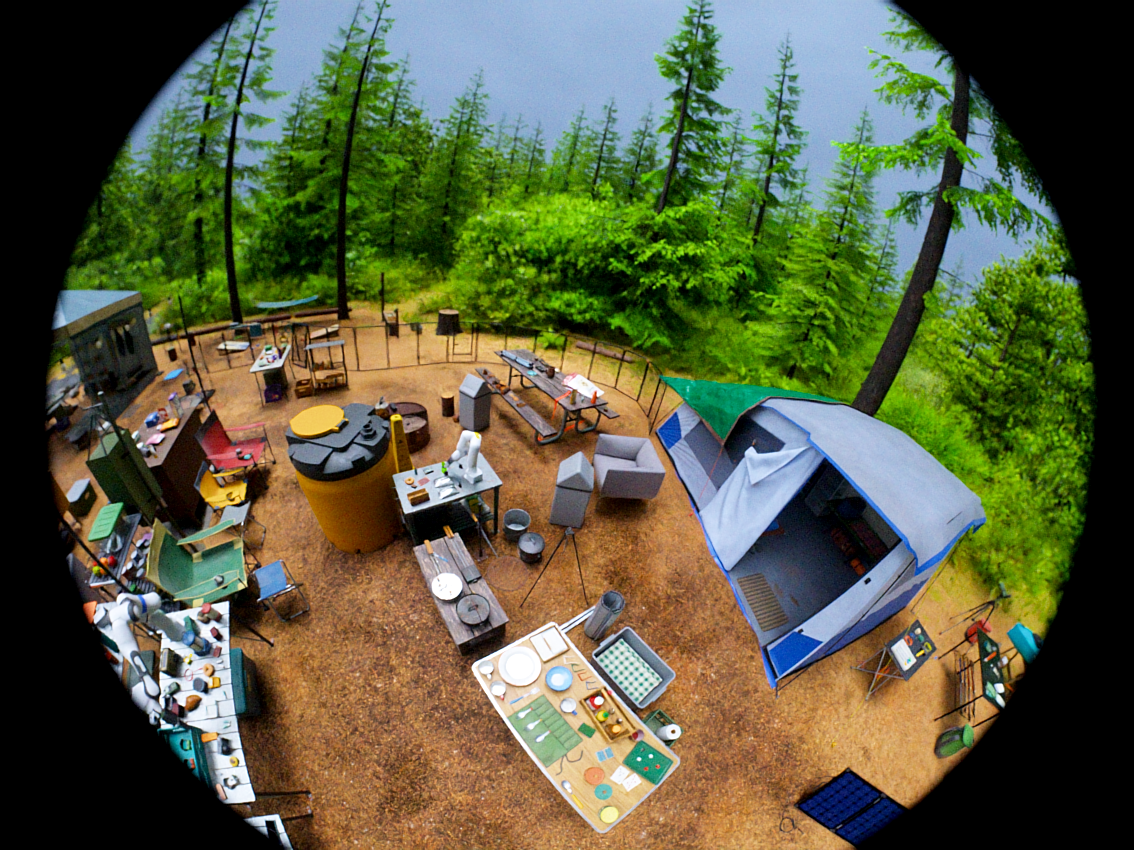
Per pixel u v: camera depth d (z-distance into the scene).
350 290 10.639
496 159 17.075
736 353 8.094
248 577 1.512
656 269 7.882
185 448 1.757
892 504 1.393
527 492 3.655
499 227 8.642
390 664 1.616
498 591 2.444
